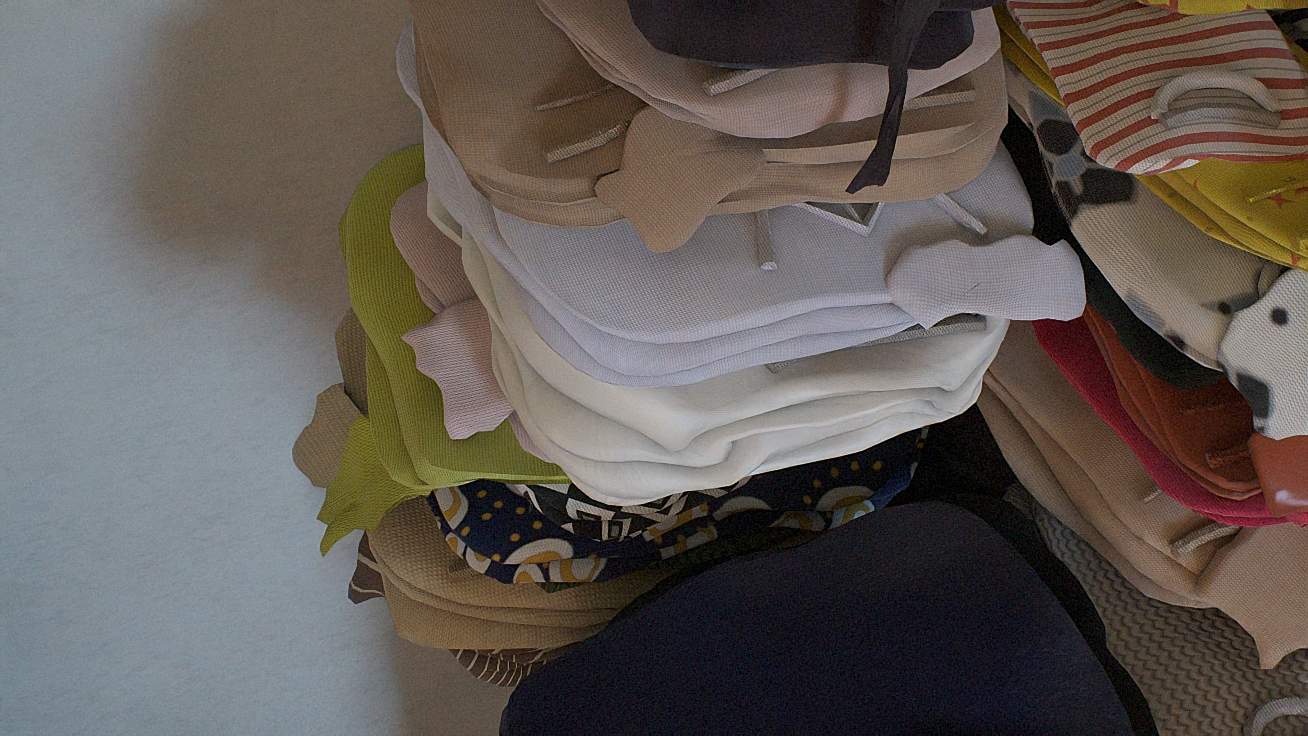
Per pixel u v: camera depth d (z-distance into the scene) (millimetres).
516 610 993
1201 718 872
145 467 1367
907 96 875
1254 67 883
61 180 1203
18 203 1204
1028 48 939
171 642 1482
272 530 1443
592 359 863
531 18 906
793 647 870
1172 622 917
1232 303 843
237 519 1425
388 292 984
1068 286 895
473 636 999
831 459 980
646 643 881
